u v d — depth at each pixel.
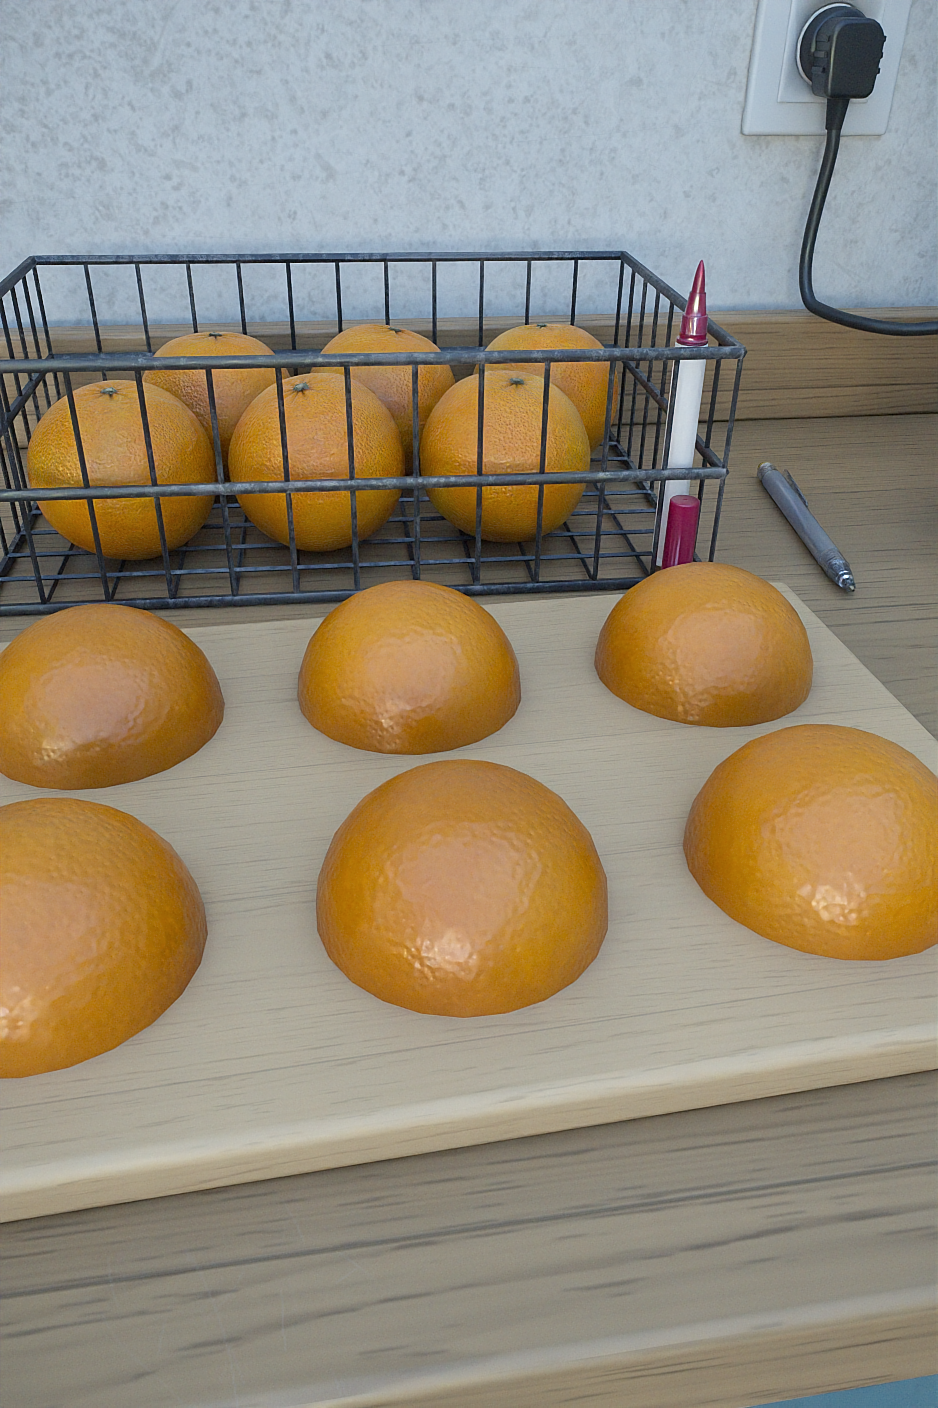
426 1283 0.208
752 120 0.584
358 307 0.611
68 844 0.239
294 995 0.248
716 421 0.642
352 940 0.248
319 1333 0.199
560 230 0.606
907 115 0.602
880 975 0.255
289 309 0.557
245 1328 0.200
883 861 0.254
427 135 0.570
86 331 0.563
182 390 0.487
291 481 0.413
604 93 0.573
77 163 0.552
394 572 0.466
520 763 0.325
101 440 0.416
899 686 0.393
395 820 0.251
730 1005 0.247
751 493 0.548
